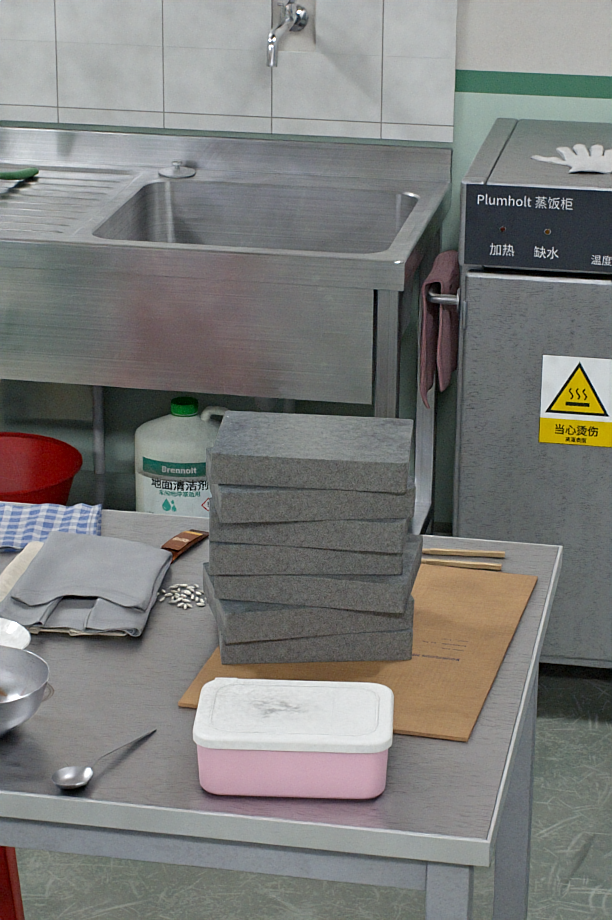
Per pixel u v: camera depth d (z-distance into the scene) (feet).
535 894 11.454
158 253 12.544
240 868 7.351
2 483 14.581
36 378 12.947
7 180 14.014
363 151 13.989
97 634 8.406
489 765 7.496
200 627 8.469
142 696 7.942
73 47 14.141
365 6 13.721
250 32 13.904
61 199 13.594
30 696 7.518
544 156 12.710
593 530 12.702
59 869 11.645
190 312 12.644
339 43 13.824
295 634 8.092
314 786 7.253
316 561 8.045
